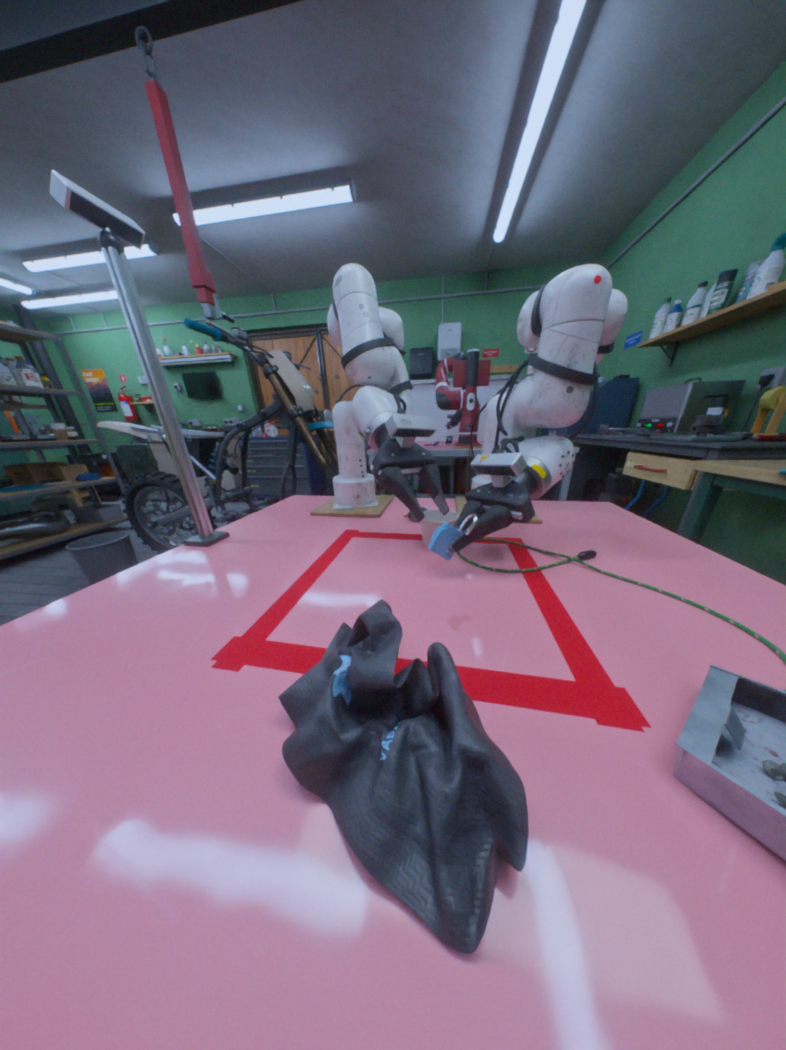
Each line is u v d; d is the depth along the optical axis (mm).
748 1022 101
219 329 998
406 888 127
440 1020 102
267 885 134
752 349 1334
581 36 1140
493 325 3012
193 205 1934
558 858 140
